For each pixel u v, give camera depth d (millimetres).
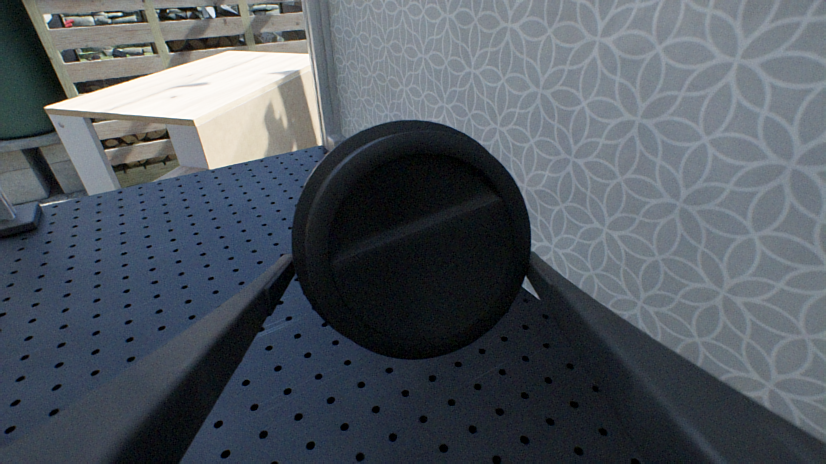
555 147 329
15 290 419
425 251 137
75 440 64
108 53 6115
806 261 213
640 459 274
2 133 2228
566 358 343
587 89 290
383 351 137
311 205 140
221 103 965
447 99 431
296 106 1273
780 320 231
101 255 468
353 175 126
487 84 374
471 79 390
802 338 225
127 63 2275
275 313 389
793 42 192
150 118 895
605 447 281
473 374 331
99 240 493
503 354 347
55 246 484
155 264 454
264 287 125
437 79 436
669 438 70
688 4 223
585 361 103
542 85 322
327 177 136
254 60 1378
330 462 274
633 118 268
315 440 286
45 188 2470
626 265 306
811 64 189
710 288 259
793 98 198
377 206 134
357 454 279
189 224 522
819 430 231
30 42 2166
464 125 420
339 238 133
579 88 295
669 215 267
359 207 133
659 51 243
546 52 310
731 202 234
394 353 138
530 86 332
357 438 287
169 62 2376
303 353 350
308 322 379
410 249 136
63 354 350
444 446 285
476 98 392
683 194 256
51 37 2066
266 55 1449
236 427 294
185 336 95
